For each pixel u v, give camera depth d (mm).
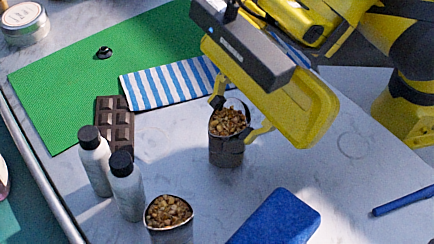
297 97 469
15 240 454
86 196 540
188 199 545
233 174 574
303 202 511
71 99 646
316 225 493
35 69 689
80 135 455
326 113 444
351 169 586
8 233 459
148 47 734
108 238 503
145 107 637
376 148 612
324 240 513
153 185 556
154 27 772
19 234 460
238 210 538
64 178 556
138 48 731
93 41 741
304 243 482
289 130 470
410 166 592
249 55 366
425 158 831
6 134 555
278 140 615
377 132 633
